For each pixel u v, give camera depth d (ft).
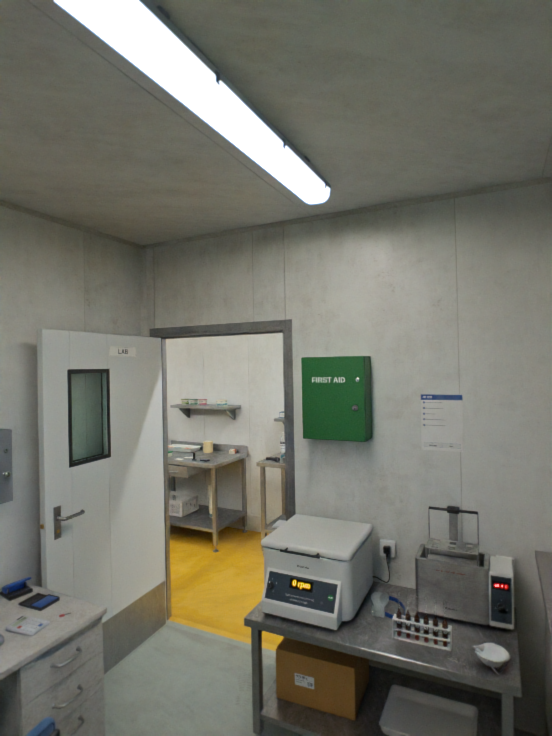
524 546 7.309
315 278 8.917
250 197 7.878
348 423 8.112
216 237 9.934
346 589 6.853
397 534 8.209
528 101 5.041
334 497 8.737
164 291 10.564
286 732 7.316
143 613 9.752
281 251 9.242
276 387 16.195
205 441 16.809
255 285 9.505
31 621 6.297
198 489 17.672
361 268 8.512
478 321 7.625
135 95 4.824
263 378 16.424
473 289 7.659
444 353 7.863
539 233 7.225
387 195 7.890
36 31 3.845
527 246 7.301
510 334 7.411
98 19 3.328
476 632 6.557
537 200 7.237
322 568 6.989
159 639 9.944
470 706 6.908
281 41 4.051
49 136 5.633
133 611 9.472
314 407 8.398
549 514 7.156
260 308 9.452
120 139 5.761
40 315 8.367
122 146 5.947
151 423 10.162
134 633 9.480
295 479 9.098
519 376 7.352
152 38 3.603
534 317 7.258
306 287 9.000
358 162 6.568
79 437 9.095
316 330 8.906
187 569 13.422
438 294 7.908
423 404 8.004
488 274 7.557
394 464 8.237
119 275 10.166
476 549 6.983
